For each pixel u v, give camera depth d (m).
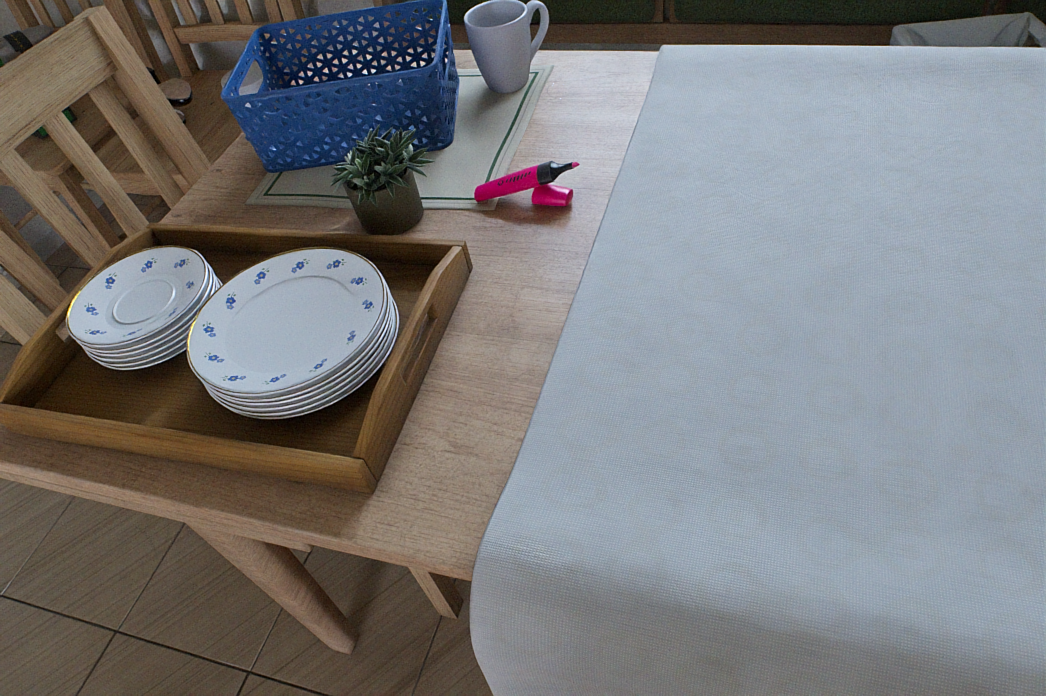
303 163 0.952
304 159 0.944
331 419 0.659
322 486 0.623
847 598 0.486
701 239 0.755
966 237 0.705
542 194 0.818
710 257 0.736
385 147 0.763
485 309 0.736
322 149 0.933
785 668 0.480
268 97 0.869
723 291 0.703
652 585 0.512
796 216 0.758
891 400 0.597
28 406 0.718
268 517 0.610
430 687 1.232
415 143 0.930
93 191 2.346
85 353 0.765
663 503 0.563
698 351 0.659
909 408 0.589
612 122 0.924
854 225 0.738
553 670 0.551
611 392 0.643
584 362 0.670
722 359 0.649
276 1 1.684
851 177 0.787
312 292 0.712
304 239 0.795
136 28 1.810
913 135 0.820
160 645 1.350
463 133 0.955
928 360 0.617
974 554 0.504
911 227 0.725
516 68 0.973
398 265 0.785
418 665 1.258
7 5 2.016
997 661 0.449
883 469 0.558
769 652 0.483
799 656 0.478
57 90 0.957
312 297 0.707
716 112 0.903
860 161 0.803
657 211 0.794
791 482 0.562
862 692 0.467
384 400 0.612
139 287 0.757
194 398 0.700
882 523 0.529
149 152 1.100
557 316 0.715
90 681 1.320
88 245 1.017
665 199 0.805
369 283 0.694
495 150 0.919
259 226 0.885
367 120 0.899
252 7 1.805
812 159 0.817
